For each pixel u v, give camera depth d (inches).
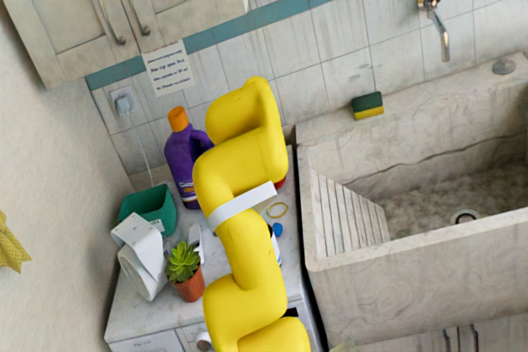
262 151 34.91
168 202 65.70
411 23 62.16
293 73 66.52
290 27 63.47
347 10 61.91
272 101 37.97
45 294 52.69
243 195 34.97
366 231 62.26
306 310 53.96
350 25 62.81
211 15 50.88
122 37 52.56
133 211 69.52
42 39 53.42
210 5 50.38
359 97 66.73
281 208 62.06
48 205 56.01
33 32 53.09
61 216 58.06
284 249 57.46
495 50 63.13
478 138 63.37
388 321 55.35
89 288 61.04
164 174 76.43
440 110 61.93
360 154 65.77
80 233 61.30
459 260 50.17
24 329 48.64
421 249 49.74
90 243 63.11
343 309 54.81
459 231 49.04
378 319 55.28
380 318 55.18
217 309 35.84
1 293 46.52
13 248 45.21
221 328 35.83
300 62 65.69
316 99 68.16
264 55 65.56
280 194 63.81
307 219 57.46
